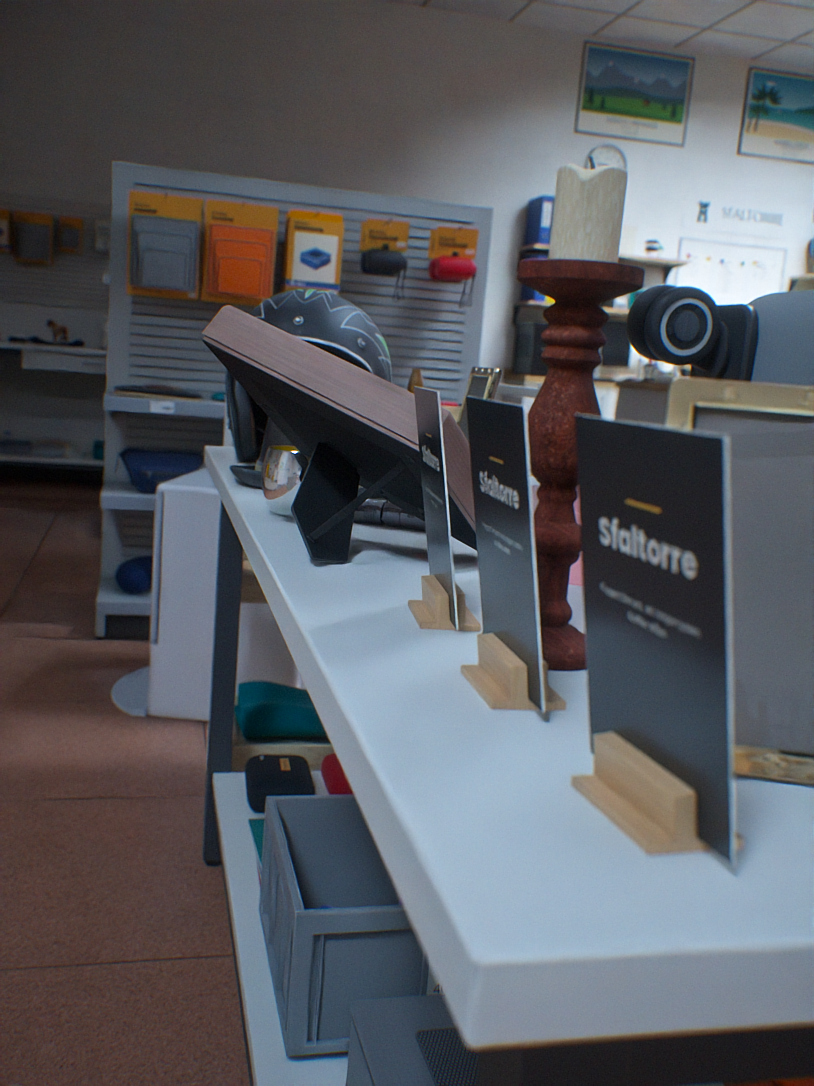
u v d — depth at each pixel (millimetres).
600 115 7345
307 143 6939
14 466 6875
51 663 3013
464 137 7164
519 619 531
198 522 2551
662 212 7579
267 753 2006
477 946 312
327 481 925
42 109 6549
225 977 1578
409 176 7127
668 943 323
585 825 402
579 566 857
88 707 2678
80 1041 1413
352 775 487
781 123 7657
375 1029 1047
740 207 7694
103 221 6600
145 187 3349
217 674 1843
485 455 557
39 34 6473
